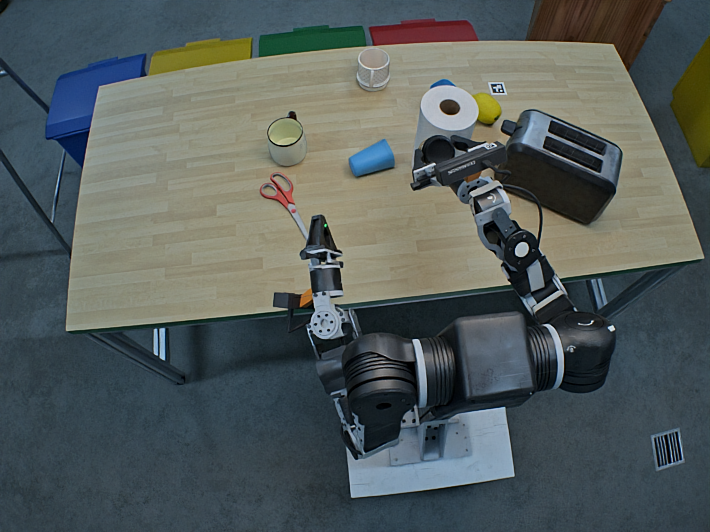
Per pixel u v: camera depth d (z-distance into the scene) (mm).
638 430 1806
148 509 1701
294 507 1722
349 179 1275
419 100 1371
